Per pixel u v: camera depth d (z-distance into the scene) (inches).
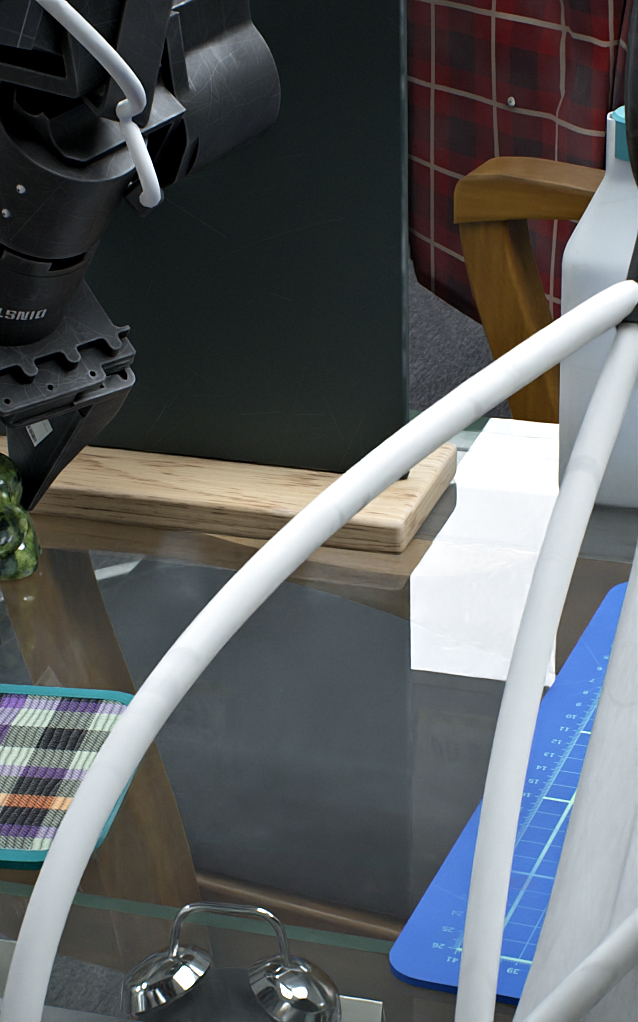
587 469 18.28
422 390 154.98
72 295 42.51
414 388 155.28
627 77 19.51
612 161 45.38
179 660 17.00
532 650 18.01
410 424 17.87
